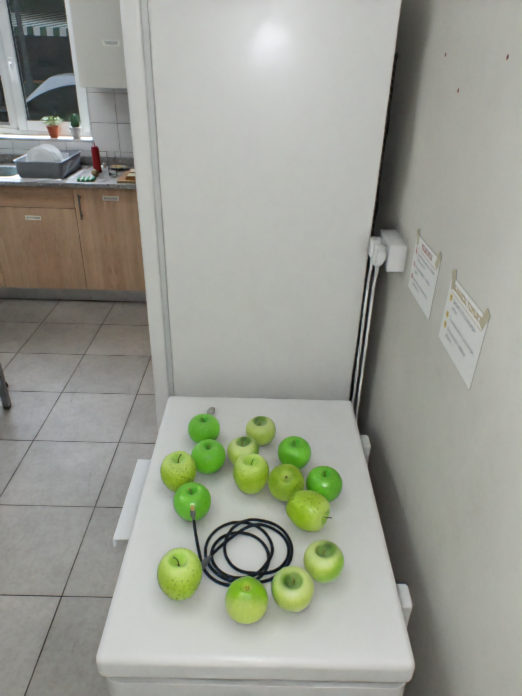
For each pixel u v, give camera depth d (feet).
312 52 3.755
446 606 3.077
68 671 5.426
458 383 2.980
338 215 4.331
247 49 3.748
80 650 5.616
